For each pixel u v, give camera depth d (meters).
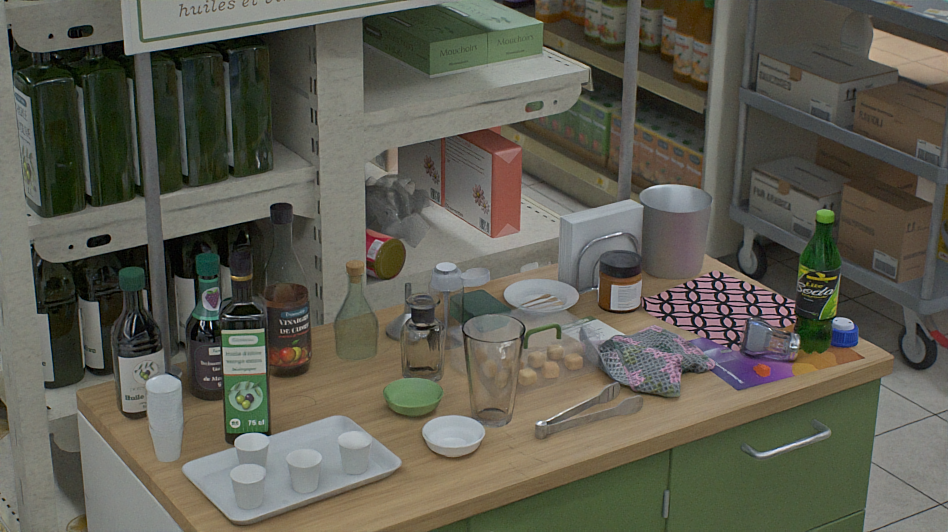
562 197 5.608
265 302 2.349
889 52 7.061
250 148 2.619
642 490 2.481
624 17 5.283
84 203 2.504
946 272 4.609
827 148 4.944
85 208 2.510
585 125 5.524
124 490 2.431
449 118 2.797
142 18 2.331
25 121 2.434
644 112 5.383
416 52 2.879
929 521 3.867
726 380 2.569
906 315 4.496
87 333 2.684
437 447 2.340
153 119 2.405
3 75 2.293
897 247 4.511
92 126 2.466
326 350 2.652
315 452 2.281
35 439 2.517
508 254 2.963
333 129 2.659
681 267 2.886
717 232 5.088
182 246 2.725
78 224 2.500
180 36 2.371
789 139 5.111
